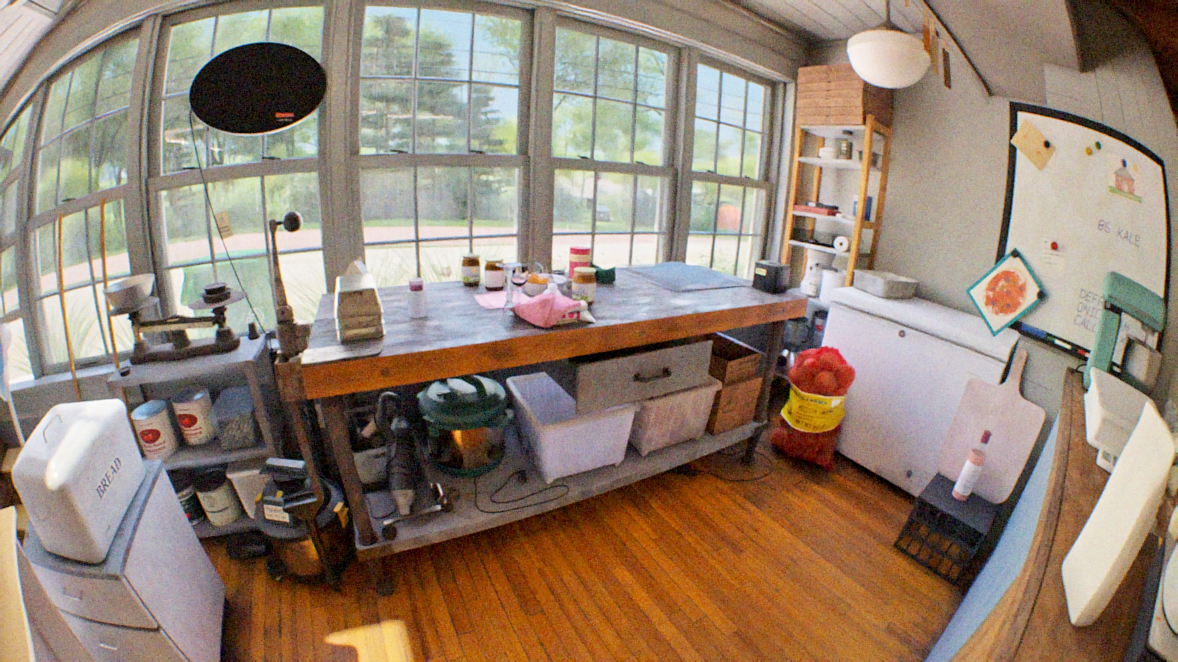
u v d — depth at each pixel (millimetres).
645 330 1335
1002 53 947
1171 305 425
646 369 1316
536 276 1581
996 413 1236
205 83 1032
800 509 1688
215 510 1206
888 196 2102
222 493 1227
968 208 1693
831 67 1863
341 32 1234
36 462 344
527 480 1500
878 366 1810
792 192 2314
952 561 1172
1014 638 223
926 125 1795
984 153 1541
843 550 1435
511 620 1179
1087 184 790
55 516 350
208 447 1198
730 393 1774
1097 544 205
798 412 1899
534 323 1203
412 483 1279
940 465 1433
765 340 2938
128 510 613
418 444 1600
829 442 1900
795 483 1864
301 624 1020
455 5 1459
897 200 2057
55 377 895
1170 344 440
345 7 1202
